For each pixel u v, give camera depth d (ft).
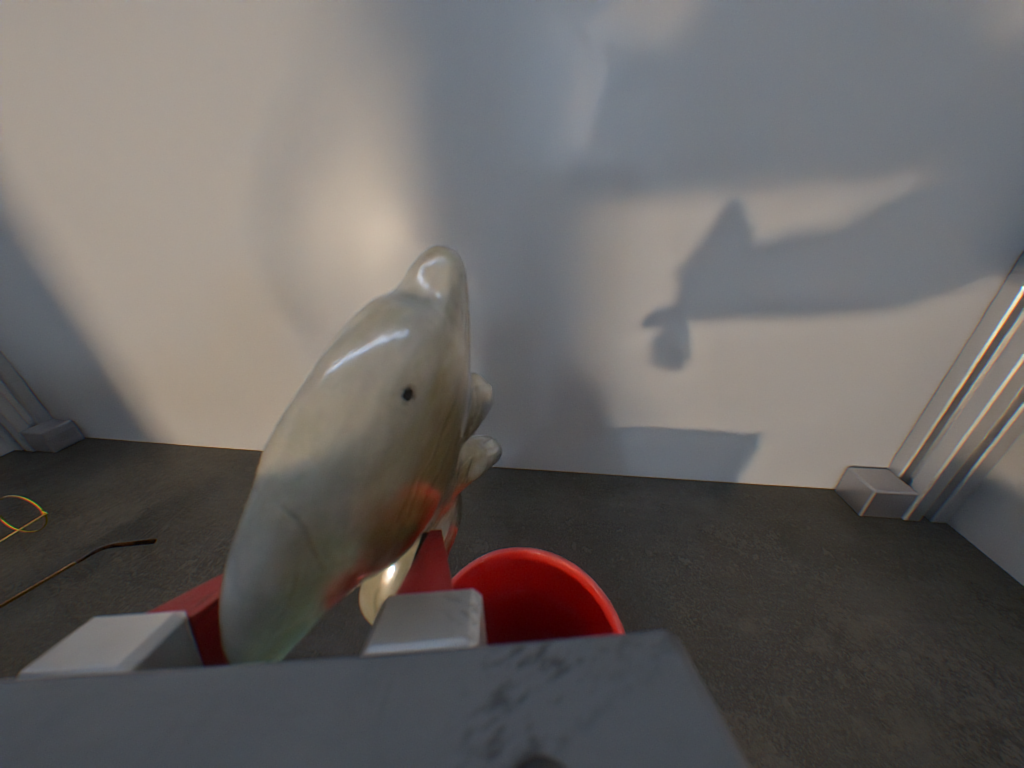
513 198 0.913
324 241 1.039
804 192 0.818
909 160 0.762
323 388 0.183
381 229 0.999
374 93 0.845
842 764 0.608
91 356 1.402
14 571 1.013
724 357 1.036
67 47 0.885
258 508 0.171
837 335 0.961
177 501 1.259
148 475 1.397
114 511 1.223
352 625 0.855
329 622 0.863
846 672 0.731
